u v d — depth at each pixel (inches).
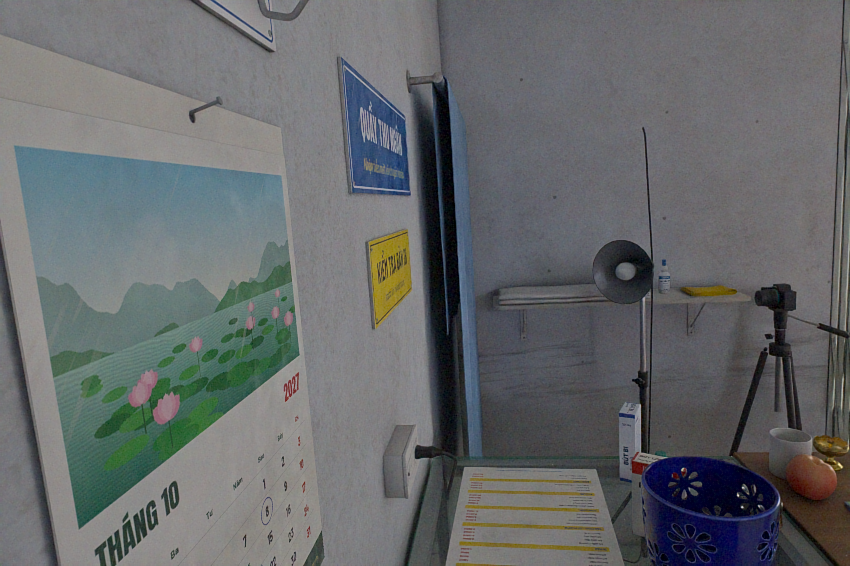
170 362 12.19
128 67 11.46
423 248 55.42
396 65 44.38
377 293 32.79
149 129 11.84
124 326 10.76
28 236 8.66
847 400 84.48
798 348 84.42
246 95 16.93
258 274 16.86
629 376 88.46
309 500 20.25
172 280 12.41
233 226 15.40
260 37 17.66
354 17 31.12
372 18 35.97
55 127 9.29
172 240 12.48
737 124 80.81
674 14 79.71
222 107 15.38
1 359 8.25
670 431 88.93
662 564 30.60
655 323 86.67
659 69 81.07
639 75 81.54
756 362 85.55
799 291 83.16
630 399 89.00
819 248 81.89
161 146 12.24
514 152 85.55
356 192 28.94
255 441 16.13
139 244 11.33
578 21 81.52
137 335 11.13
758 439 87.29
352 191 28.14
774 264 83.05
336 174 26.16
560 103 83.58
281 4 20.15
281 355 18.31
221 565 13.93
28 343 8.57
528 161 85.48
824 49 77.88
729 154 81.56
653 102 81.85
